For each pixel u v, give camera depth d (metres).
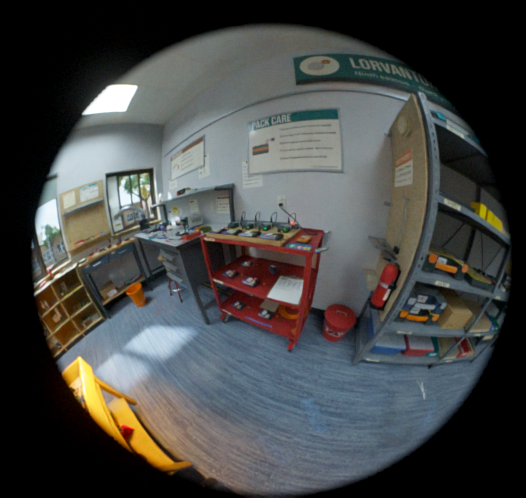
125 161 0.973
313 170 0.857
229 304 1.294
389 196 0.690
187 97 0.774
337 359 0.893
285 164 0.924
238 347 1.052
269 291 0.939
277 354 0.997
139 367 0.633
